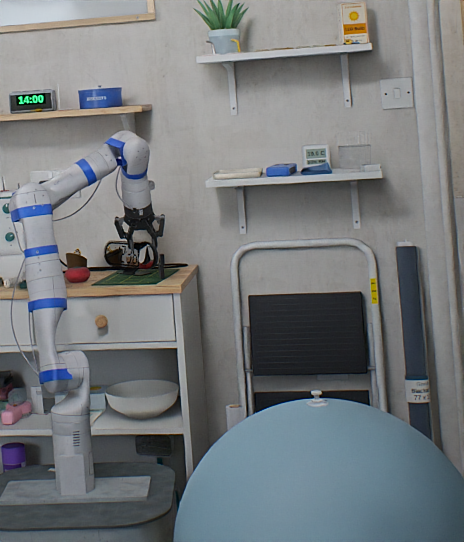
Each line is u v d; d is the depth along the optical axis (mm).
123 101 3553
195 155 3510
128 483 2956
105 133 3566
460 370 3346
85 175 3095
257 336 3432
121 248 3384
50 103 3497
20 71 3620
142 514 2762
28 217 2995
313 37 3433
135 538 2712
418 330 3306
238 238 3486
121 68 3554
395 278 3392
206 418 3476
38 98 3501
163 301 3173
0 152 3636
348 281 3420
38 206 3005
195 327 3395
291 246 3433
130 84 3548
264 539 2198
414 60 3359
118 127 3558
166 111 3526
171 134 3524
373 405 3374
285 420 2373
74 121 3586
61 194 3109
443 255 3351
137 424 3232
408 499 2207
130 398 3234
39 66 3607
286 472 2251
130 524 2706
